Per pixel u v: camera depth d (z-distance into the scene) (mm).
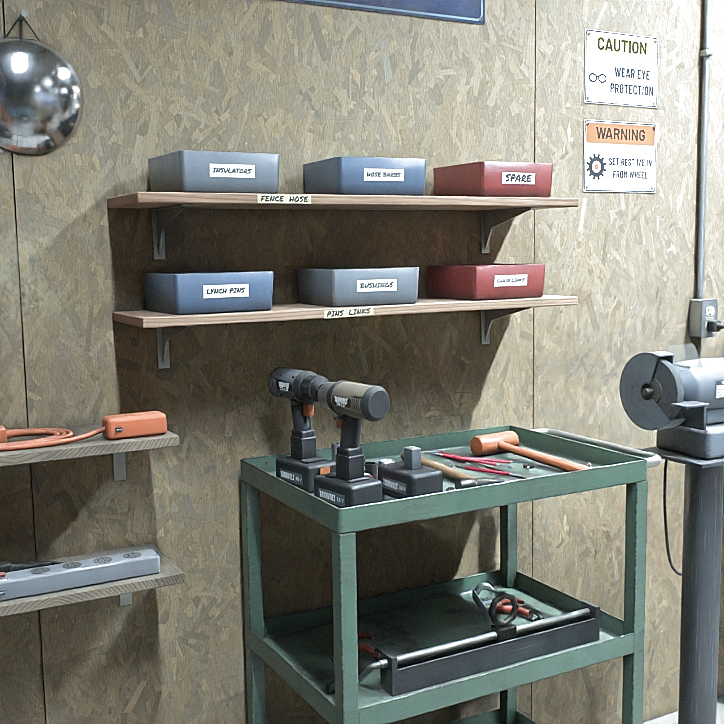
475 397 2319
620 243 2493
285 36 1993
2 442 1689
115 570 1731
